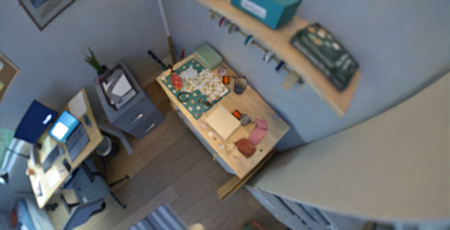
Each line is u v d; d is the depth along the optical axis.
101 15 0.860
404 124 0.212
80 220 0.697
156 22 1.361
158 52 1.729
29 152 0.838
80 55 0.953
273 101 0.959
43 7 0.381
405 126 0.204
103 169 1.564
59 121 0.832
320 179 0.457
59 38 0.671
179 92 0.975
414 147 0.143
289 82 0.608
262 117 0.964
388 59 0.257
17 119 0.579
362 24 0.275
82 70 1.071
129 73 1.273
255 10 0.391
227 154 0.874
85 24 0.798
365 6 0.229
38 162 0.799
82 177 1.084
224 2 0.443
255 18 0.415
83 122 1.037
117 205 1.420
